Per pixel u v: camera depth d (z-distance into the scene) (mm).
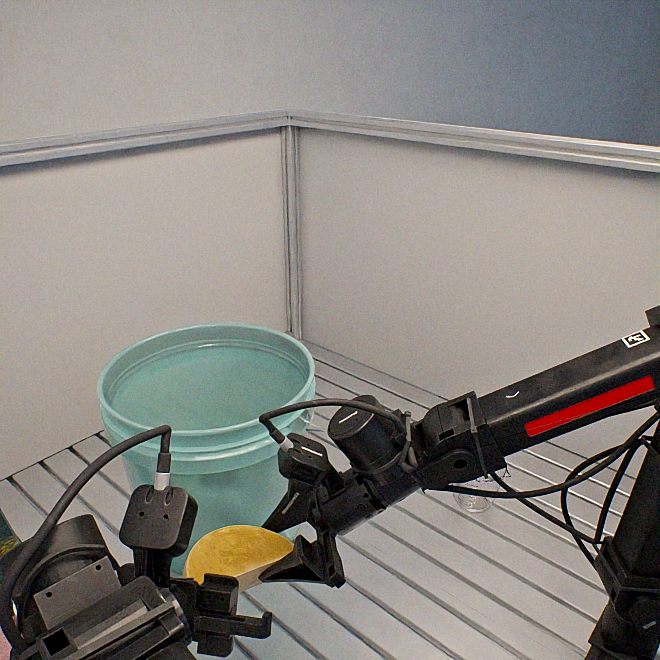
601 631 743
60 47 995
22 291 978
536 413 559
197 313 1282
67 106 1032
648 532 626
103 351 1131
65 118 1036
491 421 569
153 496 450
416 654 758
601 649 729
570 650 763
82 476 383
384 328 1342
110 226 1063
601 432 1075
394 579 862
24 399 1038
